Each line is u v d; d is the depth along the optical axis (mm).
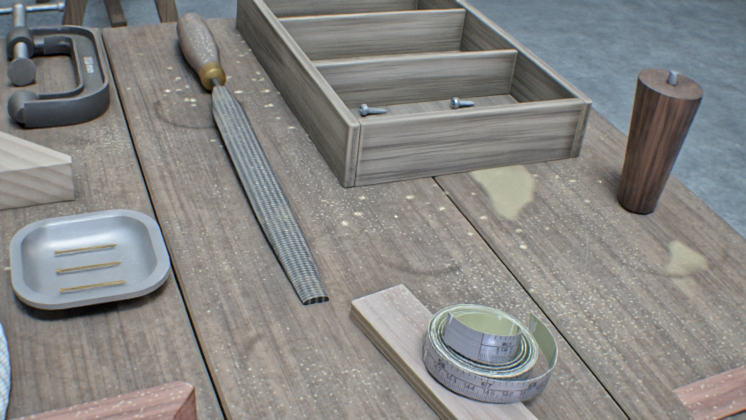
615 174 640
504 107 602
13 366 408
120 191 552
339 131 575
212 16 2794
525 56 693
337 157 585
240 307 469
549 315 492
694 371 458
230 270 496
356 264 513
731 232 587
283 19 708
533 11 3167
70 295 438
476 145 607
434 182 602
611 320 491
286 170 595
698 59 2975
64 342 428
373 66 656
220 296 475
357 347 452
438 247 536
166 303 465
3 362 397
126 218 504
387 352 444
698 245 568
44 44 705
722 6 3615
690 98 533
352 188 584
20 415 382
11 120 617
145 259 487
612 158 661
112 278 474
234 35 788
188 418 378
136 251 496
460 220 565
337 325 465
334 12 831
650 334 483
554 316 490
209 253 507
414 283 503
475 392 407
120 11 2146
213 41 707
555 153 643
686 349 474
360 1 835
